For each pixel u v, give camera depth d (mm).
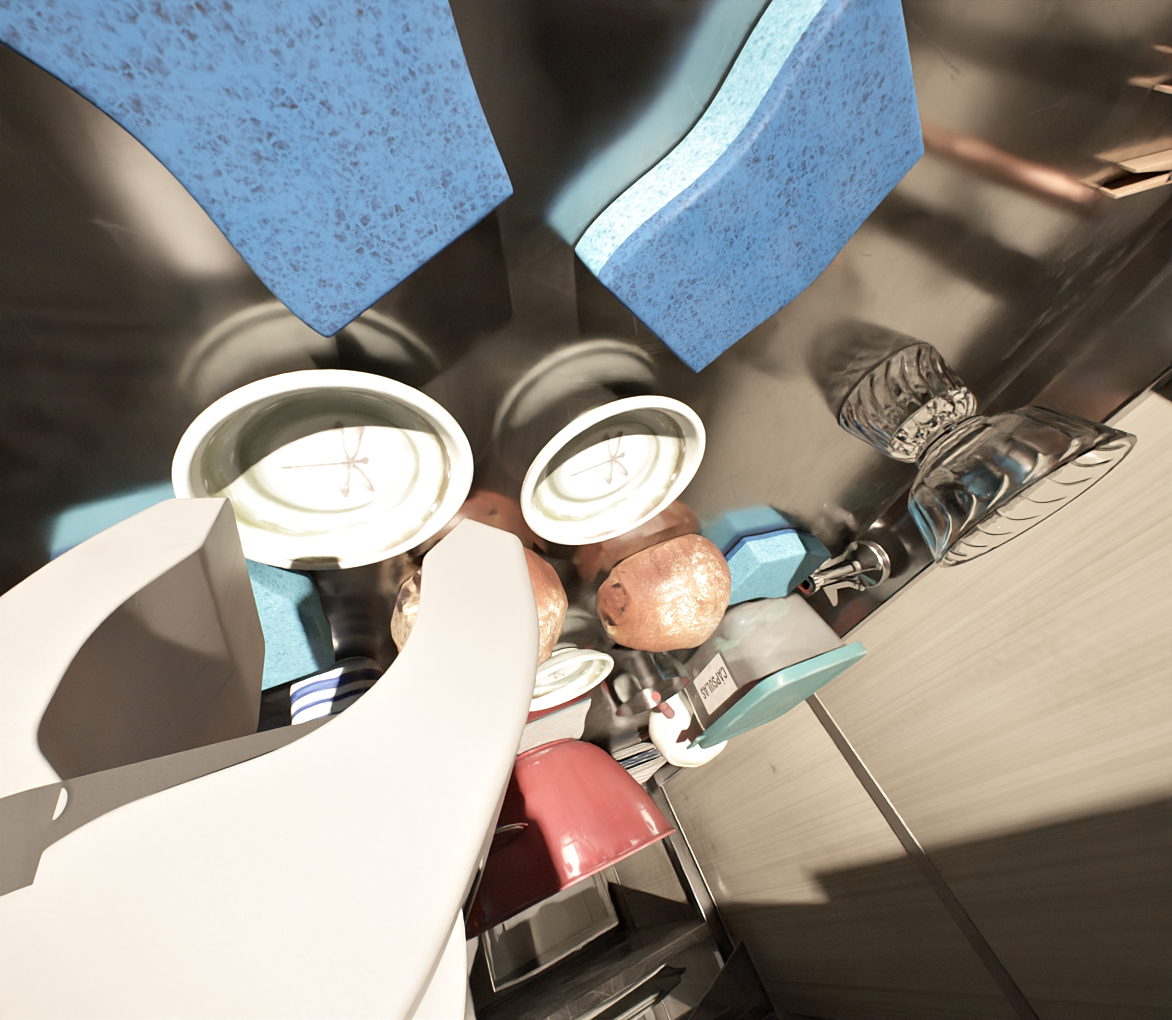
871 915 637
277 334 155
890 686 556
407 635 263
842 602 566
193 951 53
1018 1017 491
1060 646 409
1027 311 311
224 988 51
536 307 182
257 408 157
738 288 176
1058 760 424
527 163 146
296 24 91
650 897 1290
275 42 92
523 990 1291
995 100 190
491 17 120
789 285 184
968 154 204
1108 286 323
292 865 60
